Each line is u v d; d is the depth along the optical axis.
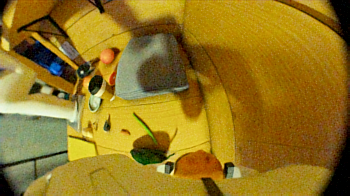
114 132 0.188
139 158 0.126
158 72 0.185
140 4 0.139
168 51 0.218
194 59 0.257
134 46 0.228
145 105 0.230
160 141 0.190
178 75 0.194
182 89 0.235
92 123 0.186
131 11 0.156
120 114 0.214
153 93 0.226
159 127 0.206
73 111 0.159
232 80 0.105
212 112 0.189
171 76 0.190
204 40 0.160
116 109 0.219
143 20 0.214
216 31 0.103
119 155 0.054
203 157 0.061
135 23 0.217
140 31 0.266
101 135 0.175
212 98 0.186
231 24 0.061
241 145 0.069
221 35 0.096
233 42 0.076
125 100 0.233
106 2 0.082
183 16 0.214
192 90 0.251
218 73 0.149
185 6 0.162
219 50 0.120
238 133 0.085
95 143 0.154
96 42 0.212
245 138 0.065
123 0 0.102
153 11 0.182
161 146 0.183
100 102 0.224
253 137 0.050
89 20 0.102
